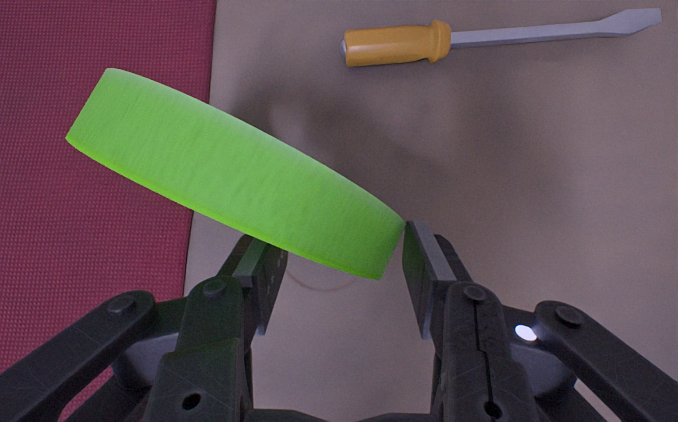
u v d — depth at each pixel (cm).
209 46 21.3
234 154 7.0
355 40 18.7
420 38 18.7
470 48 21.1
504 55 21.0
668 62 20.7
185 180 6.8
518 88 20.7
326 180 7.7
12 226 20.1
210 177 6.9
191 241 19.8
